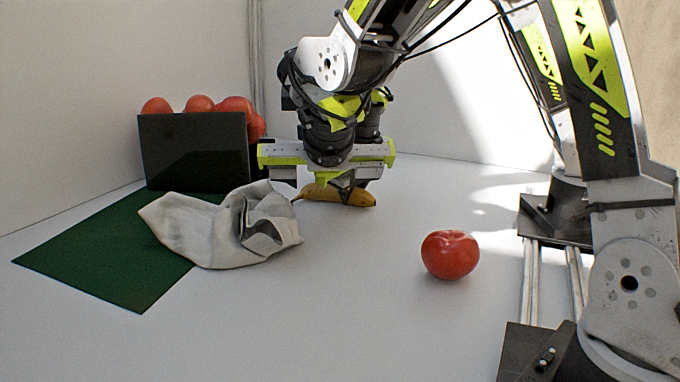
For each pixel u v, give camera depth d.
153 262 0.484
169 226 0.521
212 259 0.466
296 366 0.326
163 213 0.520
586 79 0.172
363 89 0.369
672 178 0.181
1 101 0.503
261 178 0.813
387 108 1.011
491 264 0.489
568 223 0.508
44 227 0.573
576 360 0.205
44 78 0.562
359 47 0.318
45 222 0.594
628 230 0.172
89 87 0.660
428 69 0.924
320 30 1.019
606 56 0.158
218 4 0.952
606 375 0.177
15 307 0.361
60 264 0.456
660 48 1.114
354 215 0.647
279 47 1.097
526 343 0.306
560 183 0.520
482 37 0.833
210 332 0.365
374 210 0.667
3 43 0.492
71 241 0.525
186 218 0.523
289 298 0.428
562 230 0.487
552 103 0.478
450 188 0.769
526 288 0.398
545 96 0.478
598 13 0.154
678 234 0.181
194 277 0.462
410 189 0.764
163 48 0.822
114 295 0.404
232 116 0.670
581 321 0.215
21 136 0.542
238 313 0.398
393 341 0.359
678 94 0.961
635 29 1.385
